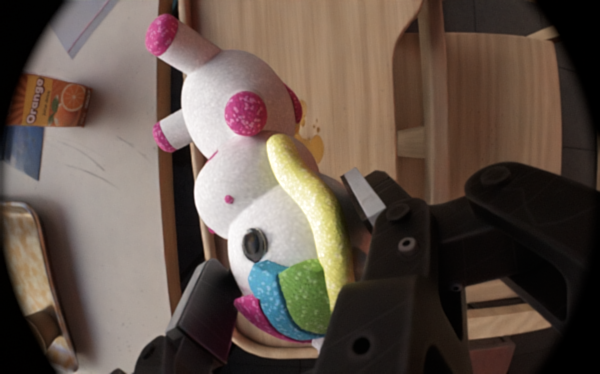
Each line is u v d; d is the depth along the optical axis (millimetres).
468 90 399
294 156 92
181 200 1022
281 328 86
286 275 80
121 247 276
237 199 97
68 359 299
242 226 95
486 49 387
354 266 86
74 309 295
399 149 399
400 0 224
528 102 395
